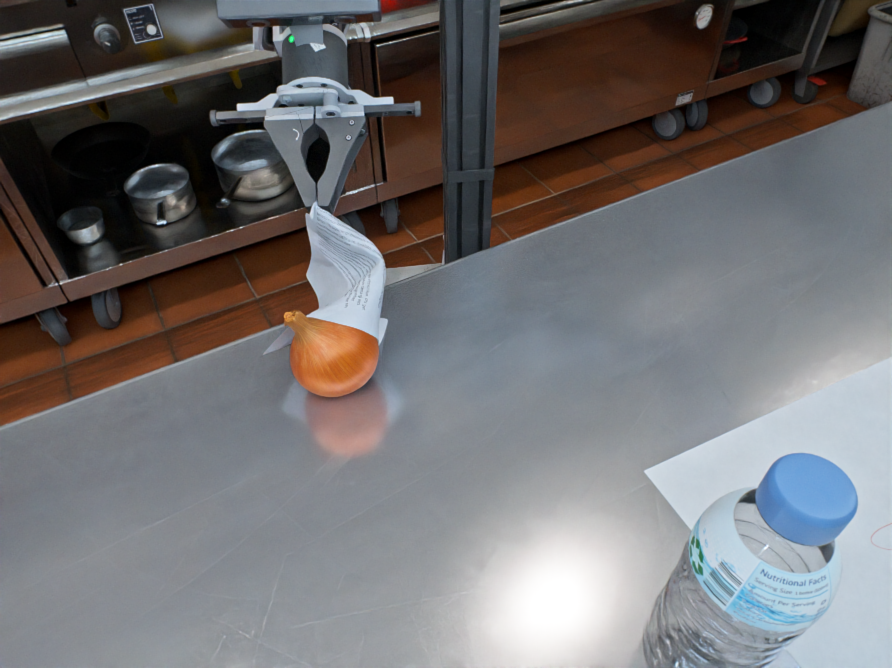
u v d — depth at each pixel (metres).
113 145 2.038
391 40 1.604
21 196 1.436
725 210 0.739
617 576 0.451
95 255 1.670
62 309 1.864
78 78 1.351
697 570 0.305
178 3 1.356
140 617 0.438
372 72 1.679
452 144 0.839
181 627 0.433
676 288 0.651
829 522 0.252
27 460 0.525
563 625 0.429
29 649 0.425
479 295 0.649
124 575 0.458
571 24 1.760
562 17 1.738
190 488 0.505
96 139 2.045
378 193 1.888
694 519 0.479
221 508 0.492
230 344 0.610
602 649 0.418
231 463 0.520
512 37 1.696
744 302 0.636
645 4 1.836
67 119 2.159
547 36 1.808
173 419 0.551
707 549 0.298
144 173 1.798
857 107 2.585
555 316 0.627
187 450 0.529
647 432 0.533
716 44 2.145
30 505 0.497
